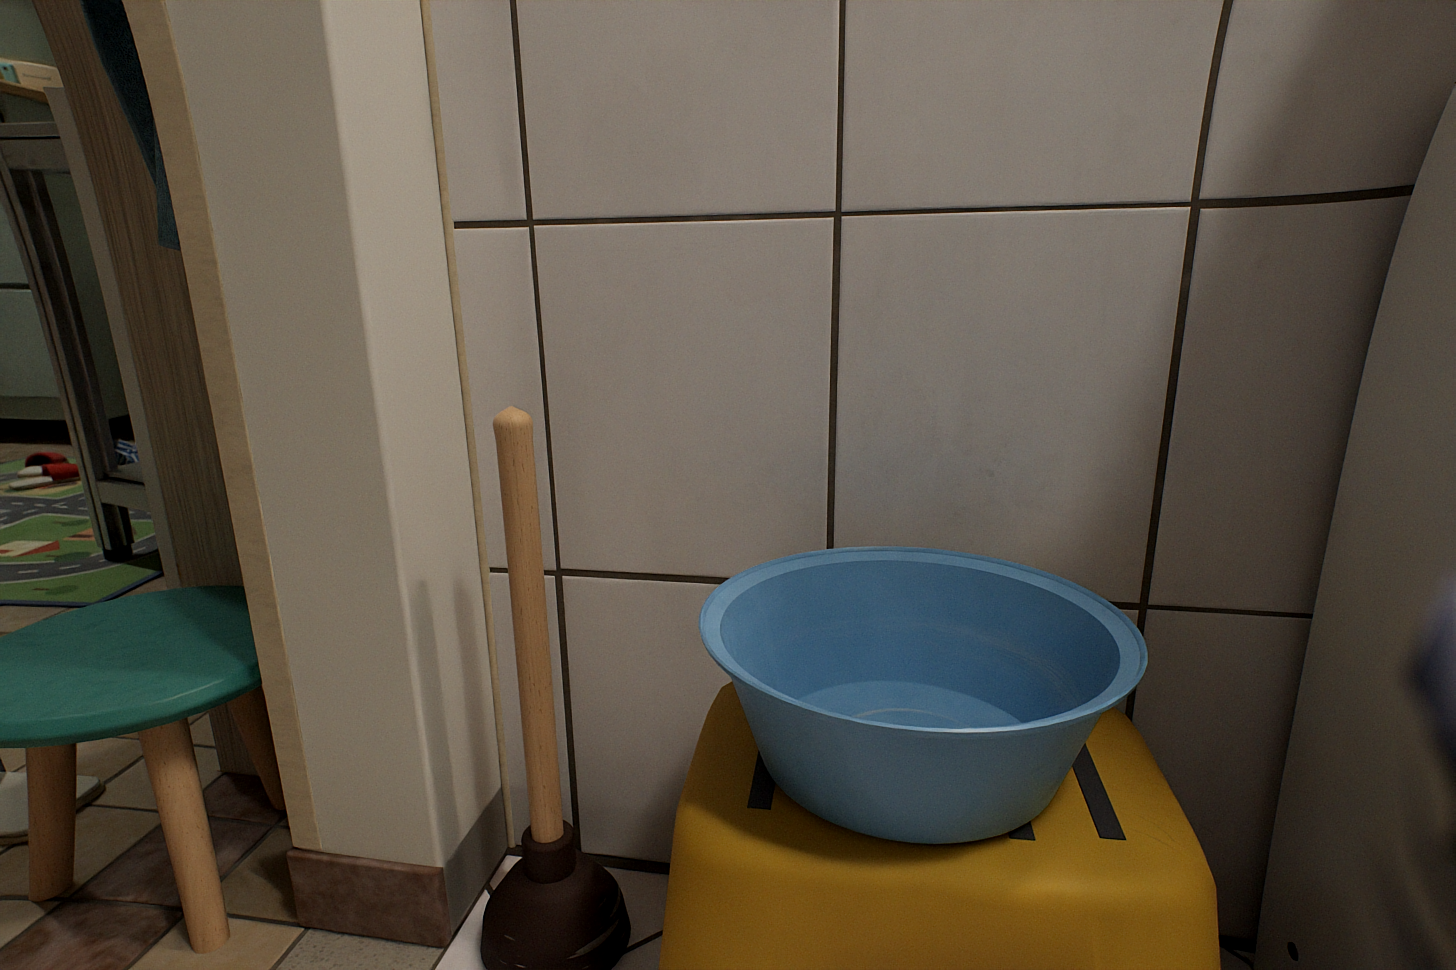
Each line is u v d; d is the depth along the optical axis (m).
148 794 0.846
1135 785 0.463
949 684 0.550
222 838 0.780
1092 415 0.557
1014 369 0.558
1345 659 0.504
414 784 0.620
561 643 0.687
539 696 0.590
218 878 0.662
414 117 0.565
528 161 0.584
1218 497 0.555
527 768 0.610
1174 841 0.421
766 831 0.435
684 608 0.655
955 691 0.548
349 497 0.562
